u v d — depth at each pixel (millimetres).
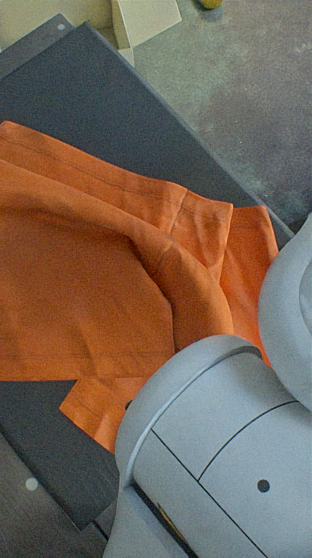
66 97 480
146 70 1402
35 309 429
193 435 159
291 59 1418
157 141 471
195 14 1450
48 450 405
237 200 458
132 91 483
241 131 1362
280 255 169
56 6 1302
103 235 437
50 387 416
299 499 139
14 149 464
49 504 398
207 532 151
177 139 471
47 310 429
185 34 1432
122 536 187
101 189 456
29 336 424
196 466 155
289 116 1375
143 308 415
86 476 400
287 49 1426
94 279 428
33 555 389
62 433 408
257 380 170
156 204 446
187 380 166
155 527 173
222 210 442
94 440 407
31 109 476
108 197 454
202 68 1406
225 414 159
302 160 1344
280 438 152
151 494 172
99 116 476
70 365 418
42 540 391
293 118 1373
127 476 179
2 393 415
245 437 153
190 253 438
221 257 432
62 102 479
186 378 167
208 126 1364
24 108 476
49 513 396
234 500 146
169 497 162
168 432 163
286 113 1377
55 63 489
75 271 432
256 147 1351
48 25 504
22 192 425
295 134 1362
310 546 131
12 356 420
